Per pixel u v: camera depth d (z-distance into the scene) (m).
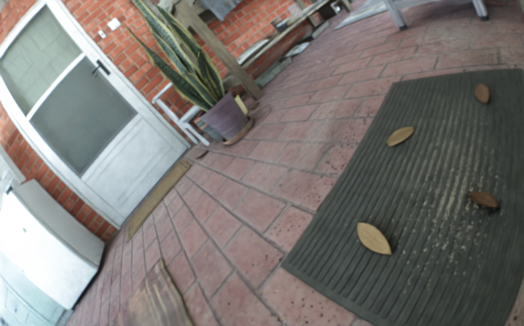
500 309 0.142
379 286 0.296
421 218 0.325
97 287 1.127
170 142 1.879
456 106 0.413
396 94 0.599
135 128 1.731
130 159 1.733
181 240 0.839
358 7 1.943
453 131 0.384
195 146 1.875
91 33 1.427
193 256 0.706
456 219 0.279
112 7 1.472
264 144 0.968
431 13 0.825
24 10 0.969
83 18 1.361
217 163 1.190
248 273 0.503
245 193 0.779
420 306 0.234
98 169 1.607
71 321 1.046
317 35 2.004
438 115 0.439
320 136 0.727
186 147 1.951
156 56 1.009
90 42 1.438
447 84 0.476
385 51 0.854
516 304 0.124
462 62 0.485
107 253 1.491
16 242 0.894
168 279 0.674
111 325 0.680
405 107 0.536
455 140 0.367
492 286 0.175
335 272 0.365
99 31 1.447
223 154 1.230
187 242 0.797
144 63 1.694
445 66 0.531
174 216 1.072
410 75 0.623
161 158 1.861
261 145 0.981
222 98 1.140
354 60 1.001
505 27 0.404
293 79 1.406
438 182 0.344
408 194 0.373
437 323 0.201
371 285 0.306
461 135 0.363
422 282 0.256
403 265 0.294
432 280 0.248
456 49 0.540
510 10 0.403
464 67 0.474
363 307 0.289
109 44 1.523
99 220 1.621
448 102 0.439
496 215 0.229
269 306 0.403
